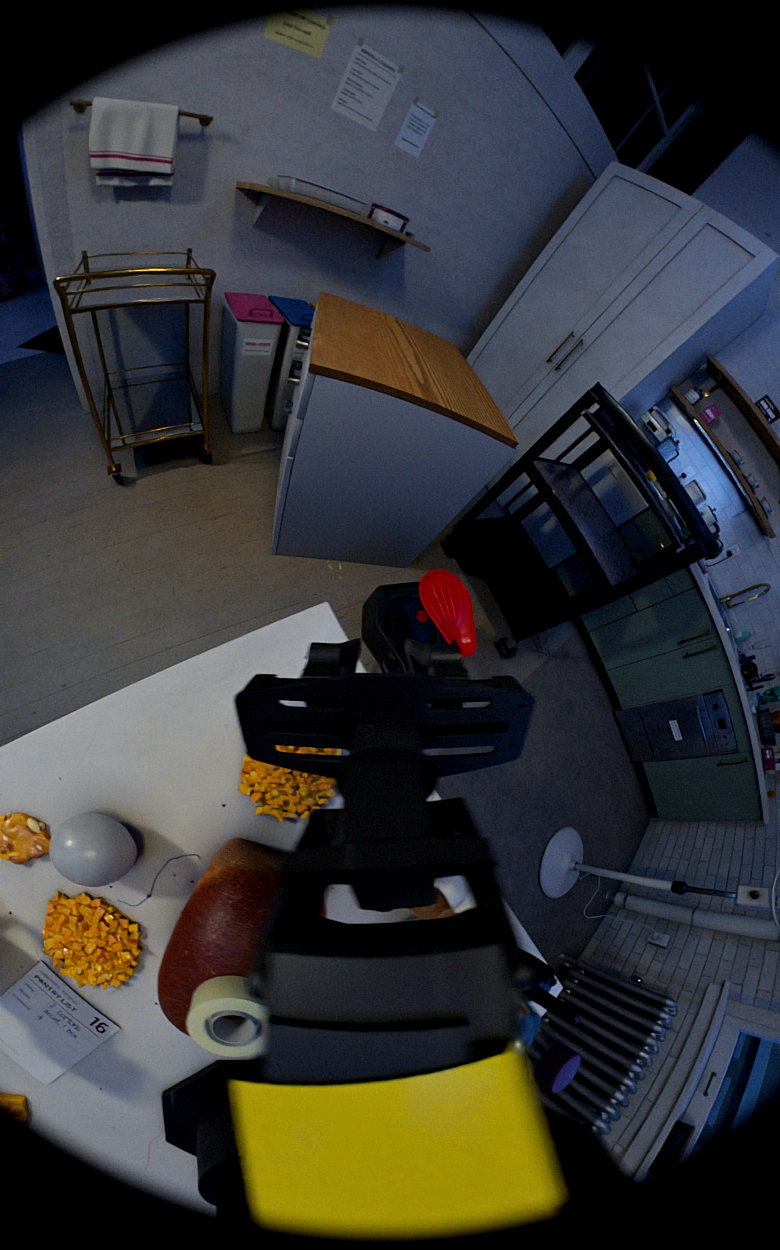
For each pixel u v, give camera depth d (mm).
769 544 973
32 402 823
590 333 1013
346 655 188
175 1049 96
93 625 768
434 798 319
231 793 241
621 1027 422
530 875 1071
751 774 937
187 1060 93
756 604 1116
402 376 606
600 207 548
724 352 766
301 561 1194
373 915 239
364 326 686
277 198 532
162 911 167
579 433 1342
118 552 880
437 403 612
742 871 743
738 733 1010
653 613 1354
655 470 646
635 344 881
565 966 904
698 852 1070
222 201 465
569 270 885
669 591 1244
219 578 1025
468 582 1554
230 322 842
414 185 598
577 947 987
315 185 454
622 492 1293
